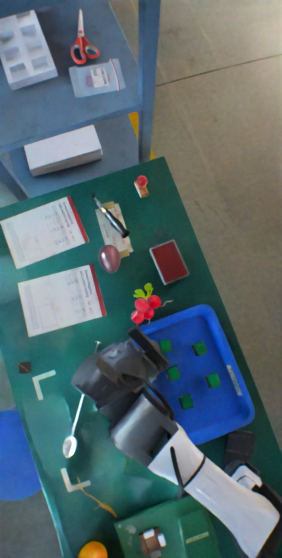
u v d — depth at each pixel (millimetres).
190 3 2101
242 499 451
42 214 1008
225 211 1824
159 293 968
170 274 967
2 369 1654
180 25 2063
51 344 938
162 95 1958
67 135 1283
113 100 952
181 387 918
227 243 1790
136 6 2090
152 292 969
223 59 2015
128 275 978
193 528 761
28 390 914
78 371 549
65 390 915
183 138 1905
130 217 1012
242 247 1786
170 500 855
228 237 1796
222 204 1832
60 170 1319
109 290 968
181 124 1922
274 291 1743
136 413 479
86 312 954
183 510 841
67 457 882
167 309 960
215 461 884
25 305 956
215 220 1814
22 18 999
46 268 979
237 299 1733
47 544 1502
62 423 899
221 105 1950
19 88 958
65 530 845
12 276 973
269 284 1750
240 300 1732
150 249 979
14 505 1532
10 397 1629
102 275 977
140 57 806
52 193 1024
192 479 453
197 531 744
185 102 1950
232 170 1871
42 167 1267
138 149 1226
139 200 1023
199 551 677
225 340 916
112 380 516
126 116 1368
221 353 930
